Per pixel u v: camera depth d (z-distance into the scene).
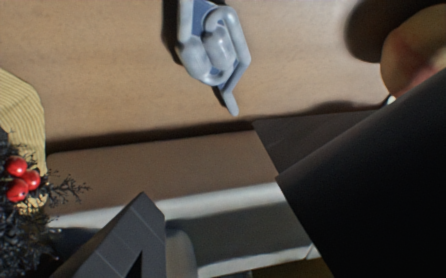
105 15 0.266
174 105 0.345
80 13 0.260
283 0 0.291
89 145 0.358
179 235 0.349
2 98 0.218
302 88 0.369
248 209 0.365
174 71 0.316
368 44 0.346
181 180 0.342
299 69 0.349
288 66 0.343
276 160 0.063
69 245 0.336
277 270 0.678
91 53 0.285
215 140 0.376
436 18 0.297
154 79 0.318
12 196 0.191
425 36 0.294
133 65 0.302
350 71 0.367
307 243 0.464
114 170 0.341
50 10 0.254
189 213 0.344
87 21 0.266
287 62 0.339
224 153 0.366
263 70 0.339
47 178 0.238
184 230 0.366
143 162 0.350
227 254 0.432
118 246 0.089
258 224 0.394
